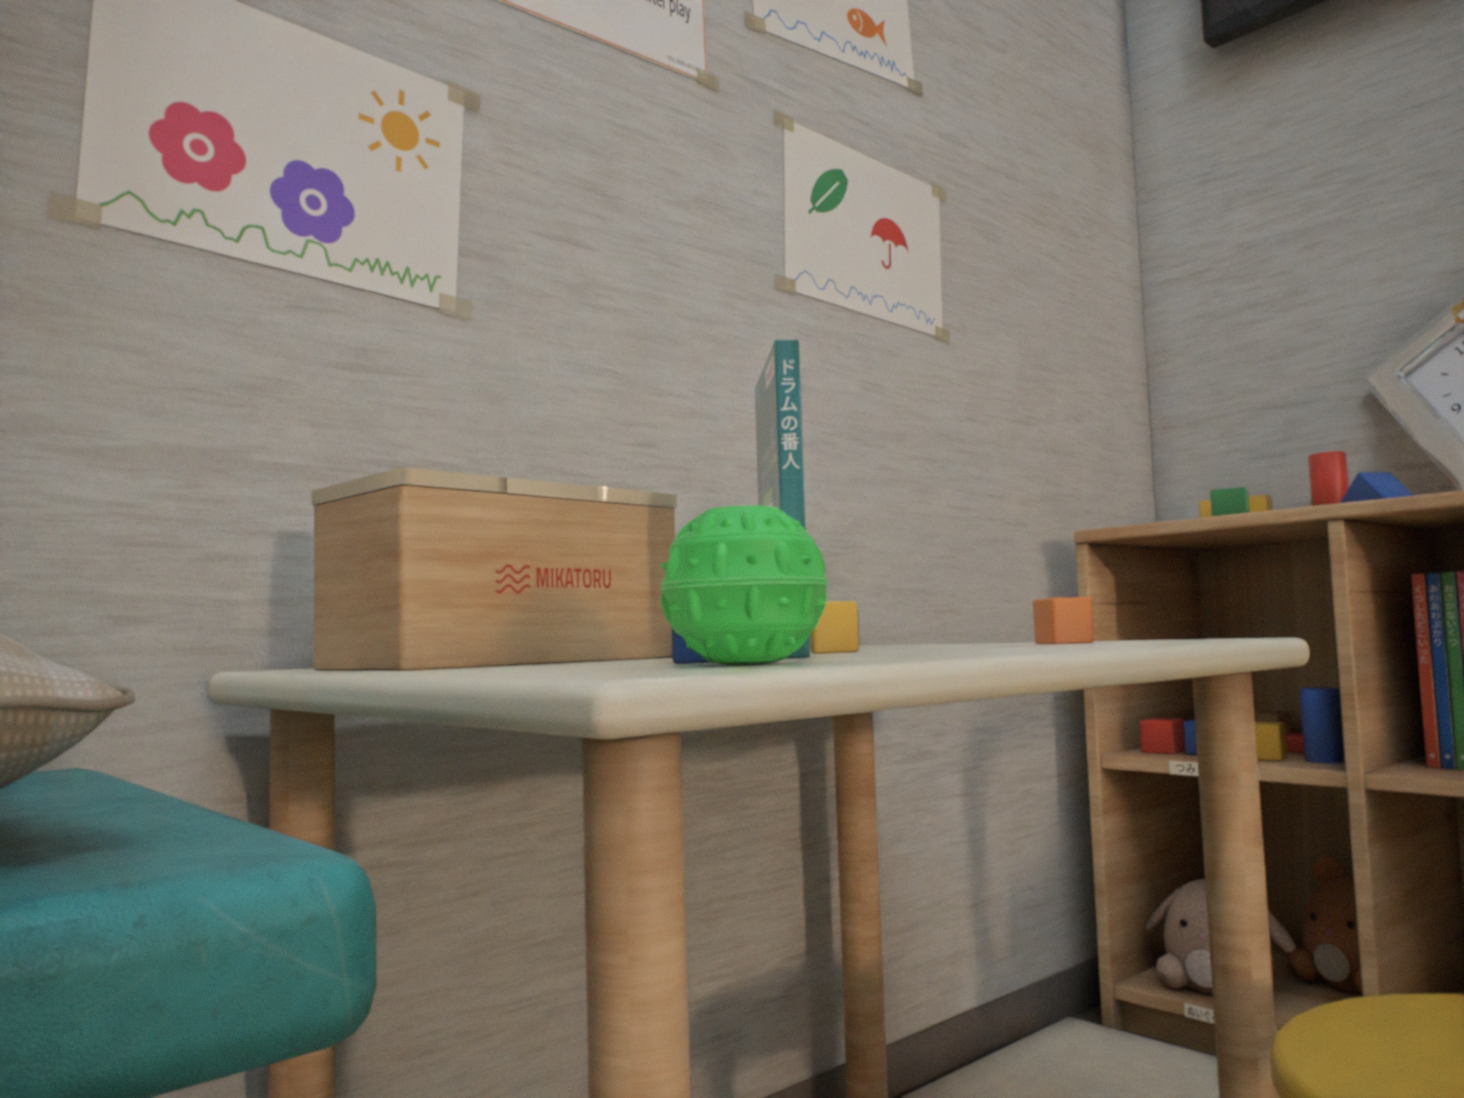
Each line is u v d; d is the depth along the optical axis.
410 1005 0.767
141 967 0.285
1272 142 1.460
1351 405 1.376
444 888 0.792
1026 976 1.265
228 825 0.390
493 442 0.849
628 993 0.385
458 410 0.831
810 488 1.087
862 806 0.981
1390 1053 0.535
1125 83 1.615
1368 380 1.330
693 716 0.375
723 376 1.019
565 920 0.857
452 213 0.839
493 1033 0.808
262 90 0.748
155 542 0.681
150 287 0.692
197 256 0.712
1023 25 1.433
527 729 0.388
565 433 0.895
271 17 0.757
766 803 1.012
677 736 0.406
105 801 0.463
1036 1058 1.173
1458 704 1.080
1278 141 1.455
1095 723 1.291
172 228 0.702
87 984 0.276
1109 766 1.280
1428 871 1.179
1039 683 0.520
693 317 1.000
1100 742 1.293
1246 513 1.162
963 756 1.219
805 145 1.121
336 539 0.622
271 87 0.753
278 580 0.730
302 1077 0.636
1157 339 1.575
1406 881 1.130
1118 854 1.299
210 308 0.715
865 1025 0.965
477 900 0.808
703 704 0.378
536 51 0.907
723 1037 0.955
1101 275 1.519
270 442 0.734
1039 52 1.455
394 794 0.772
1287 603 1.410
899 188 1.222
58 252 0.659
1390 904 1.094
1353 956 1.204
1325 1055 0.535
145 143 0.695
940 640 1.208
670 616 0.477
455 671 0.527
